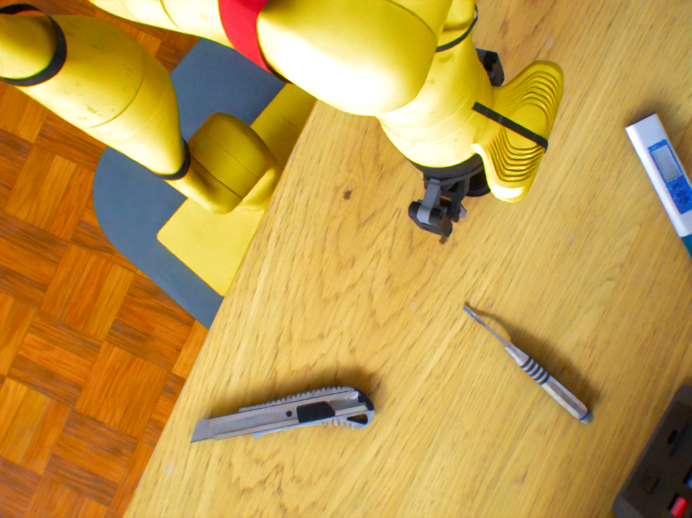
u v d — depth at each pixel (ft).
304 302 2.060
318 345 2.058
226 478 2.057
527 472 2.049
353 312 2.058
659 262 2.051
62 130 4.578
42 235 4.573
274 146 3.549
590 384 2.050
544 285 2.054
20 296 4.571
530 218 2.056
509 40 2.061
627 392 2.049
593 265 2.053
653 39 2.057
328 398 2.019
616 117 2.056
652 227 2.052
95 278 4.567
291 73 0.958
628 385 2.049
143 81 1.883
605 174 2.055
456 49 1.146
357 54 0.881
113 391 4.560
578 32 2.059
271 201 2.065
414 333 2.056
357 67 0.891
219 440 2.059
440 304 2.056
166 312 4.561
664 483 1.834
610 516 2.046
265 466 2.057
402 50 0.895
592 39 2.059
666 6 2.057
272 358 2.059
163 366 4.558
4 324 4.570
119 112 1.864
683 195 2.007
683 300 2.050
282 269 2.061
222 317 2.062
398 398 2.055
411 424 2.054
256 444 2.057
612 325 2.051
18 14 4.587
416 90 0.956
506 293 2.054
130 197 3.586
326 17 0.877
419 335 2.056
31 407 4.564
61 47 1.622
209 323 3.577
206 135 2.486
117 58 1.785
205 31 1.045
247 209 3.223
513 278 2.055
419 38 0.911
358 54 0.881
